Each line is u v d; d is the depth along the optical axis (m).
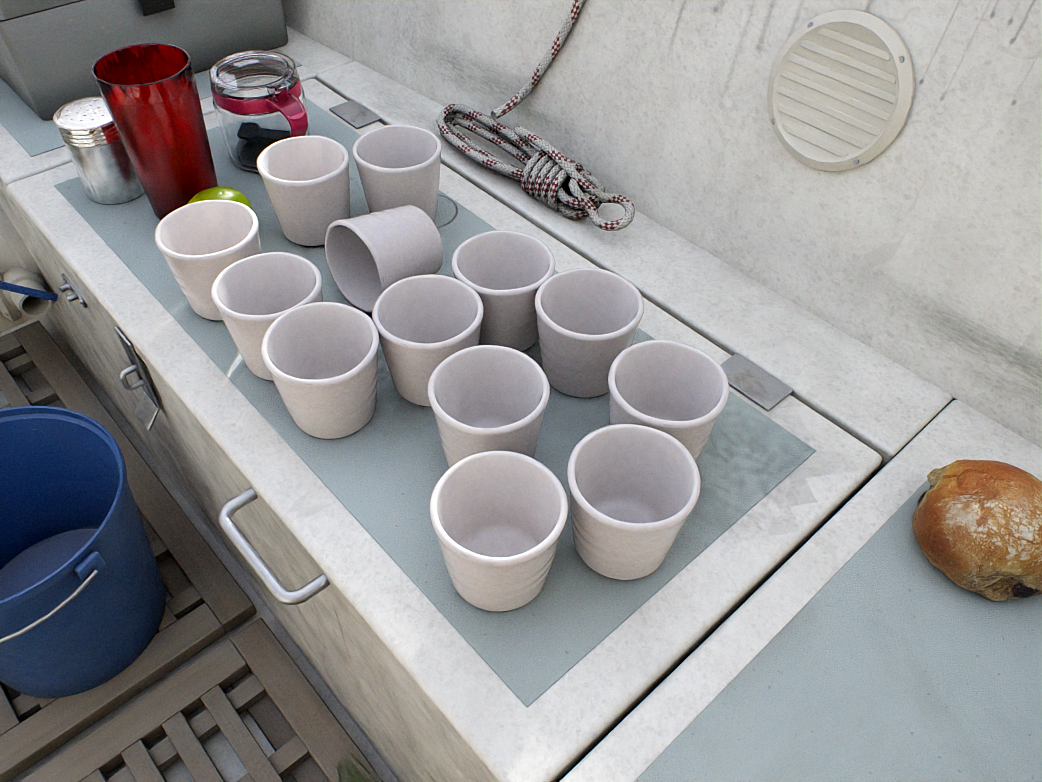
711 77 0.745
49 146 0.925
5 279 1.031
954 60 0.599
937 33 0.601
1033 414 0.646
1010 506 0.532
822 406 0.677
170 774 0.851
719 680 0.515
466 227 0.834
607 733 0.510
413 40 0.997
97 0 0.921
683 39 0.752
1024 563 0.528
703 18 0.731
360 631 0.593
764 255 0.770
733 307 0.759
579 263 0.799
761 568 0.572
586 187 0.828
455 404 0.616
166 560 1.009
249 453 0.632
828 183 0.701
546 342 0.643
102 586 0.782
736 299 0.767
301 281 0.682
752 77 0.717
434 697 0.507
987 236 0.625
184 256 0.666
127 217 0.836
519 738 0.489
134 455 1.092
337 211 0.783
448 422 0.551
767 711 0.501
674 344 0.604
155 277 0.772
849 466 0.634
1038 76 0.565
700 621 0.543
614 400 0.570
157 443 1.007
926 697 0.509
